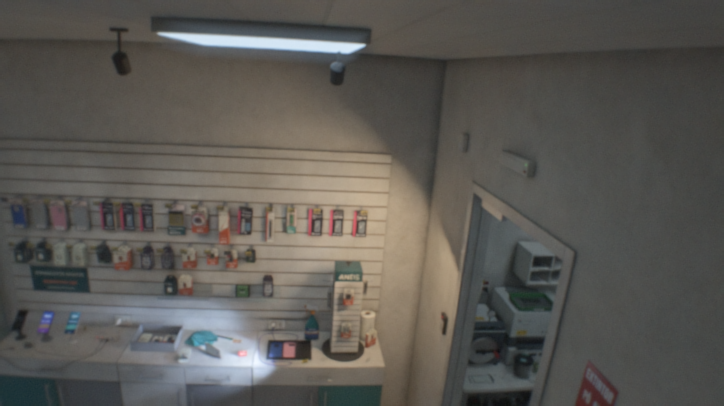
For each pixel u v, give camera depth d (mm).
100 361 2709
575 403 1333
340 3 821
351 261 2898
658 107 1055
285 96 2791
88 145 2727
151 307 3082
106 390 2767
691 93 951
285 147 2878
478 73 2269
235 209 2937
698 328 907
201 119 2776
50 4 954
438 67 2836
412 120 2913
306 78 2774
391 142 2938
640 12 632
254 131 2830
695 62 939
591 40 1055
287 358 2903
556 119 1530
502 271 3286
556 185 1520
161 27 1197
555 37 1075
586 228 1340
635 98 1138
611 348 1192
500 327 2886
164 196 2866
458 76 2576
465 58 2465
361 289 2861
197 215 2824
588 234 1329
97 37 2300
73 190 2793
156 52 2640
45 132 2693
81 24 1485
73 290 2974
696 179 935
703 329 893
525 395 3455
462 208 2446
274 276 3094
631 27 782
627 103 1170
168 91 2709
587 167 1346
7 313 2979
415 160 2988
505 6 710
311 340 3148
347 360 2932
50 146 2702
